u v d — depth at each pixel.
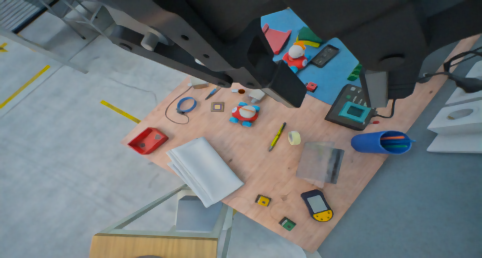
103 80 1.394
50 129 1.327
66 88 1.392
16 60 1.461
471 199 0.248
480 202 0.238
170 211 1.177
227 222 1.012
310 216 0.430
